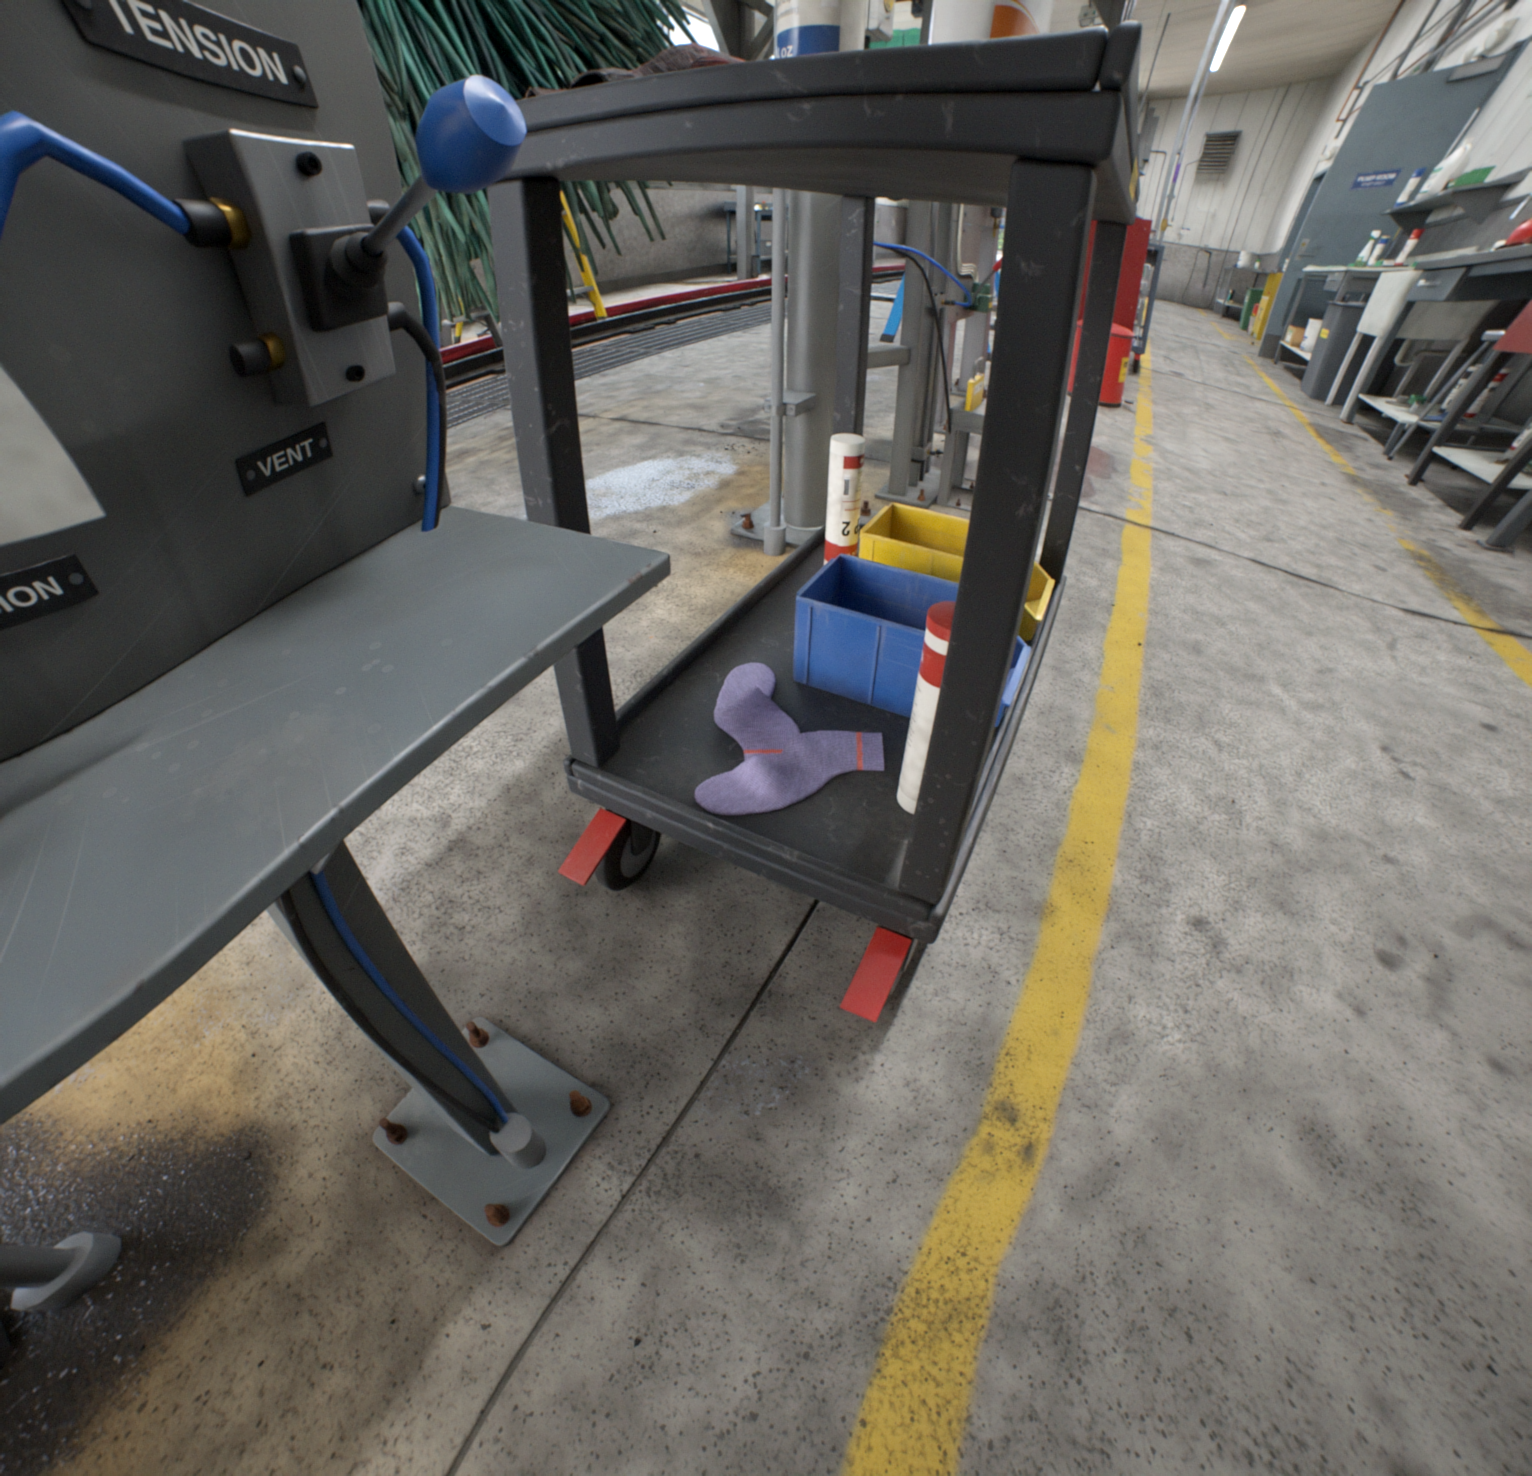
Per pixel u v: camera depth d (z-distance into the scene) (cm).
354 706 23.6
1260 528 201.0
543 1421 45.9
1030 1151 64.3
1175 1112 65.6
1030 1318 51.2
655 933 87.8
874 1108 69.6
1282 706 124.5
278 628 28.1
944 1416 46.2
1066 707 123.9
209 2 19.9
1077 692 127.5
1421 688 130.4
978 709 50.4
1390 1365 49.0
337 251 21.4
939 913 64.0
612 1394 47.3
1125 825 101.1
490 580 30.7
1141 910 88.6
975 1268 55.1
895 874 70.4
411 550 33.6
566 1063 73.4
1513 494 254.9
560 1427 45.7
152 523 23.1
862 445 104.4
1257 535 195.7
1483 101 454.1
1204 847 96.7
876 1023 77.9
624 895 92.4
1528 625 155.2
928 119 29.4
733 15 554.2
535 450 56.9
